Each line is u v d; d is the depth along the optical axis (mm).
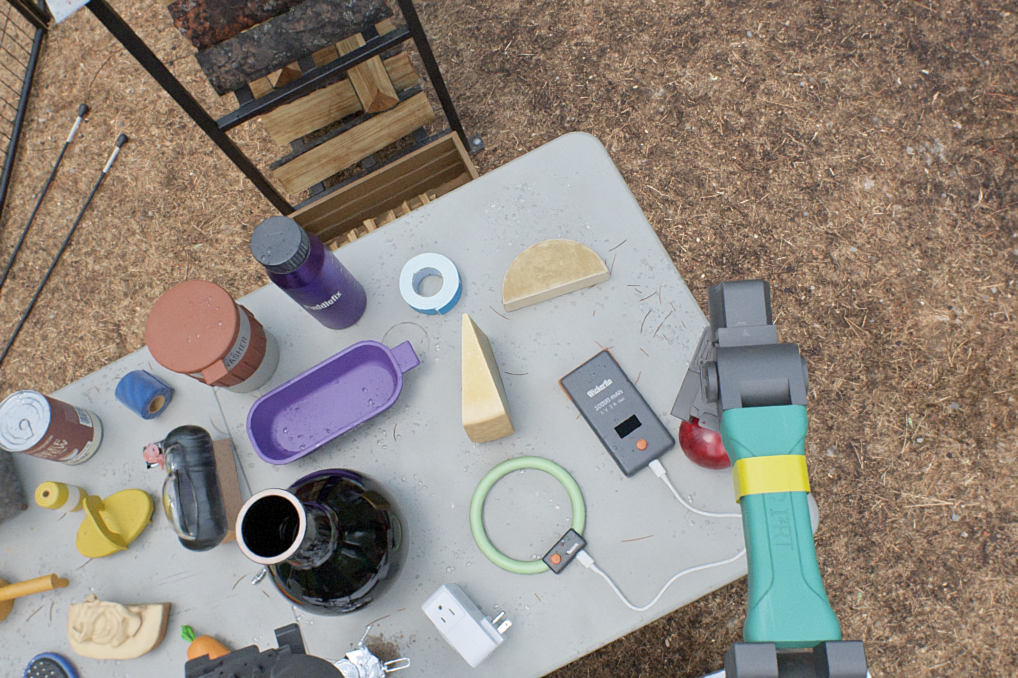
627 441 1038
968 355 1745
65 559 1131
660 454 1032
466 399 1004
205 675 733
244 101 1629
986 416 1706
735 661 630
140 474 1149
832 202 1883
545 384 1099
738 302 787
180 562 1105
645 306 1108
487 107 2087
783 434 695
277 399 1118
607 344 1101
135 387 1132
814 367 1786
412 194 1979
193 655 1030
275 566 944
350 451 1113
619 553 1025
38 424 1073
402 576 1056
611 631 1001
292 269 986
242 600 1078
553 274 1108
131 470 1153
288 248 966
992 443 1690
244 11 1644
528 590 1029
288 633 761
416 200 1998
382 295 1170
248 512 842
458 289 1136
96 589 1112
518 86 2090
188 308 1036
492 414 994
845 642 624
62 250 2145
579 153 1186
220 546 1103
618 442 1039
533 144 2038
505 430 1037
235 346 1040
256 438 1096
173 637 1078
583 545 1017
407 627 1038
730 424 707
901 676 1597
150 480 1144
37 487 1167
